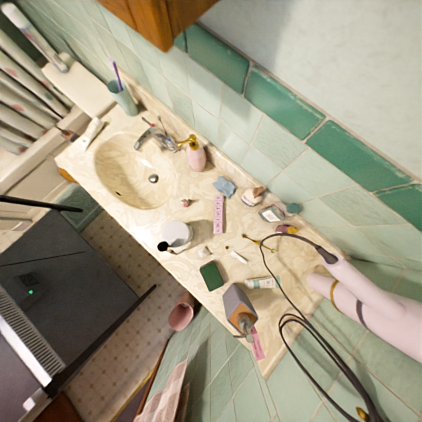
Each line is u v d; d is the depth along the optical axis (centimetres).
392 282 28.4
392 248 26.7
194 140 37.8
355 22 11.9
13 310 47.5
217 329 68.8
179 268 48.1
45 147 106.0
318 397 25.4
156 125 51.9
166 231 39.1
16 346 43.3
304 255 49.1
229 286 47.3
